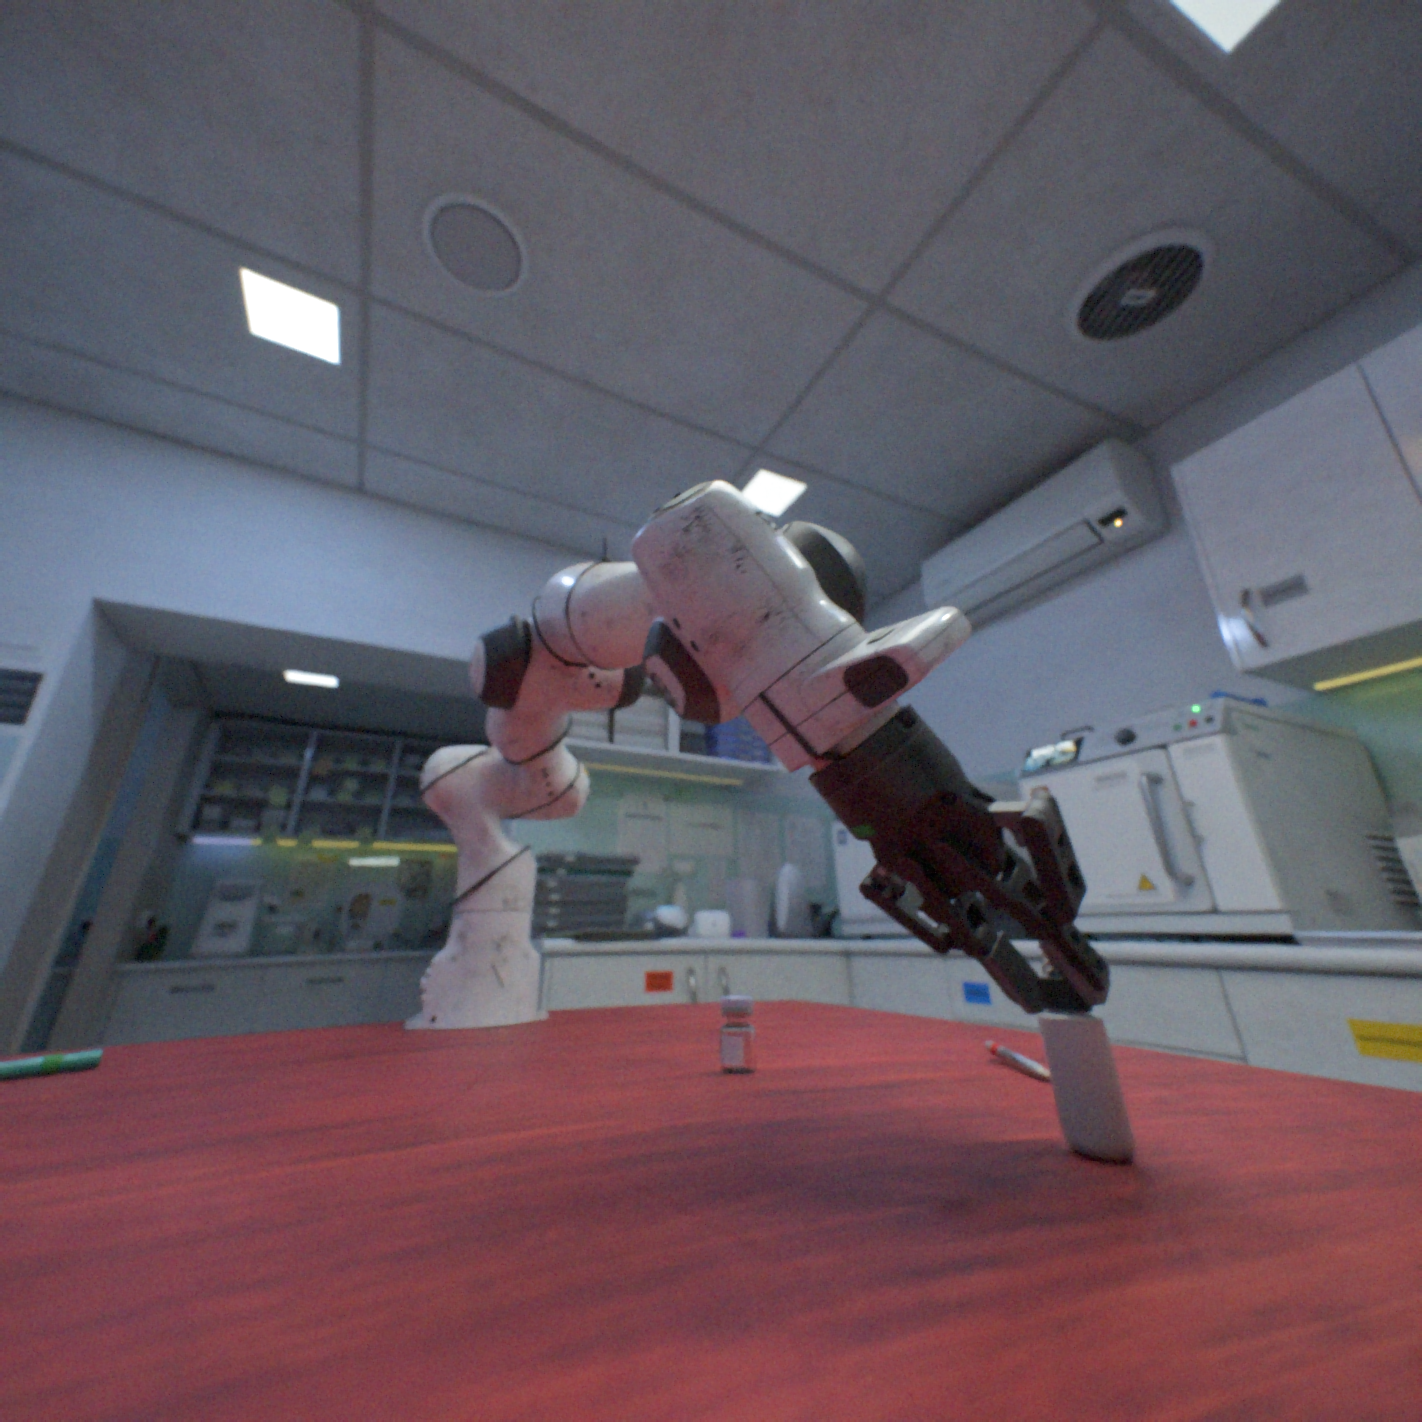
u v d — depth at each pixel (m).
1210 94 1.457
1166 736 1.524
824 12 1.316
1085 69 1.409
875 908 2.184
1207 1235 0.252
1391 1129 0.436
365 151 1.523
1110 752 1.618
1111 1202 0.278
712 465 2.412
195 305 1.878
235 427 2.280
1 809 1.860
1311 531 1.591
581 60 1.376
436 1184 0.293
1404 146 1.570
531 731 0.930
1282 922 1.305
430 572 2.584
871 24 1.333
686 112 1.449
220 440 2.338
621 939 1.861
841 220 1.645
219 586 2.252
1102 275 1.766
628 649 0.649
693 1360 0.167
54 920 2.343
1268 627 1.625
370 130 1.488
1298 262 1.796
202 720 3.611
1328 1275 0.226
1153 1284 0.212
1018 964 0.388
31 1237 0.265
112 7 1.337
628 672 0.822
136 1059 0.762
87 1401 0.163
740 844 2.791
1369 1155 0.372
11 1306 0.211
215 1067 0.664
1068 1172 0.313
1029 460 2.422
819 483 2.510
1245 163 1.579
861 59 1.378
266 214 1.655
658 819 2.658
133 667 2.525
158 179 1.598
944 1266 0.216
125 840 3.181
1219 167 1.583
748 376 2.050
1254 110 1.490
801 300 1.826
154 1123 0.440
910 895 0.416
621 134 1.484
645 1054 0.628
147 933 3.301
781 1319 0.185
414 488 2.542
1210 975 1.314
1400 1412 0.160
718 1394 0.155
